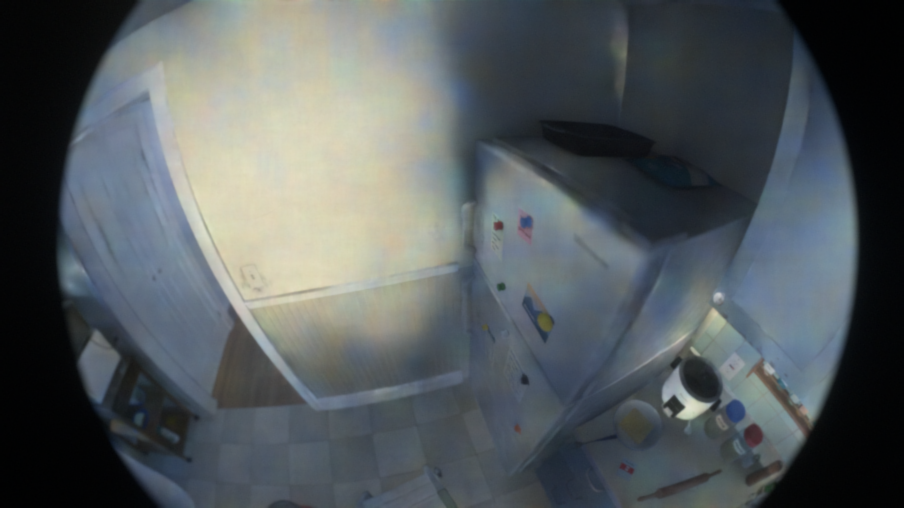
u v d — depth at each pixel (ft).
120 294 2.603
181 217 5.186
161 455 2.931
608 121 3.564
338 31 2.089
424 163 3.149
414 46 2.406
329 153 2.735
